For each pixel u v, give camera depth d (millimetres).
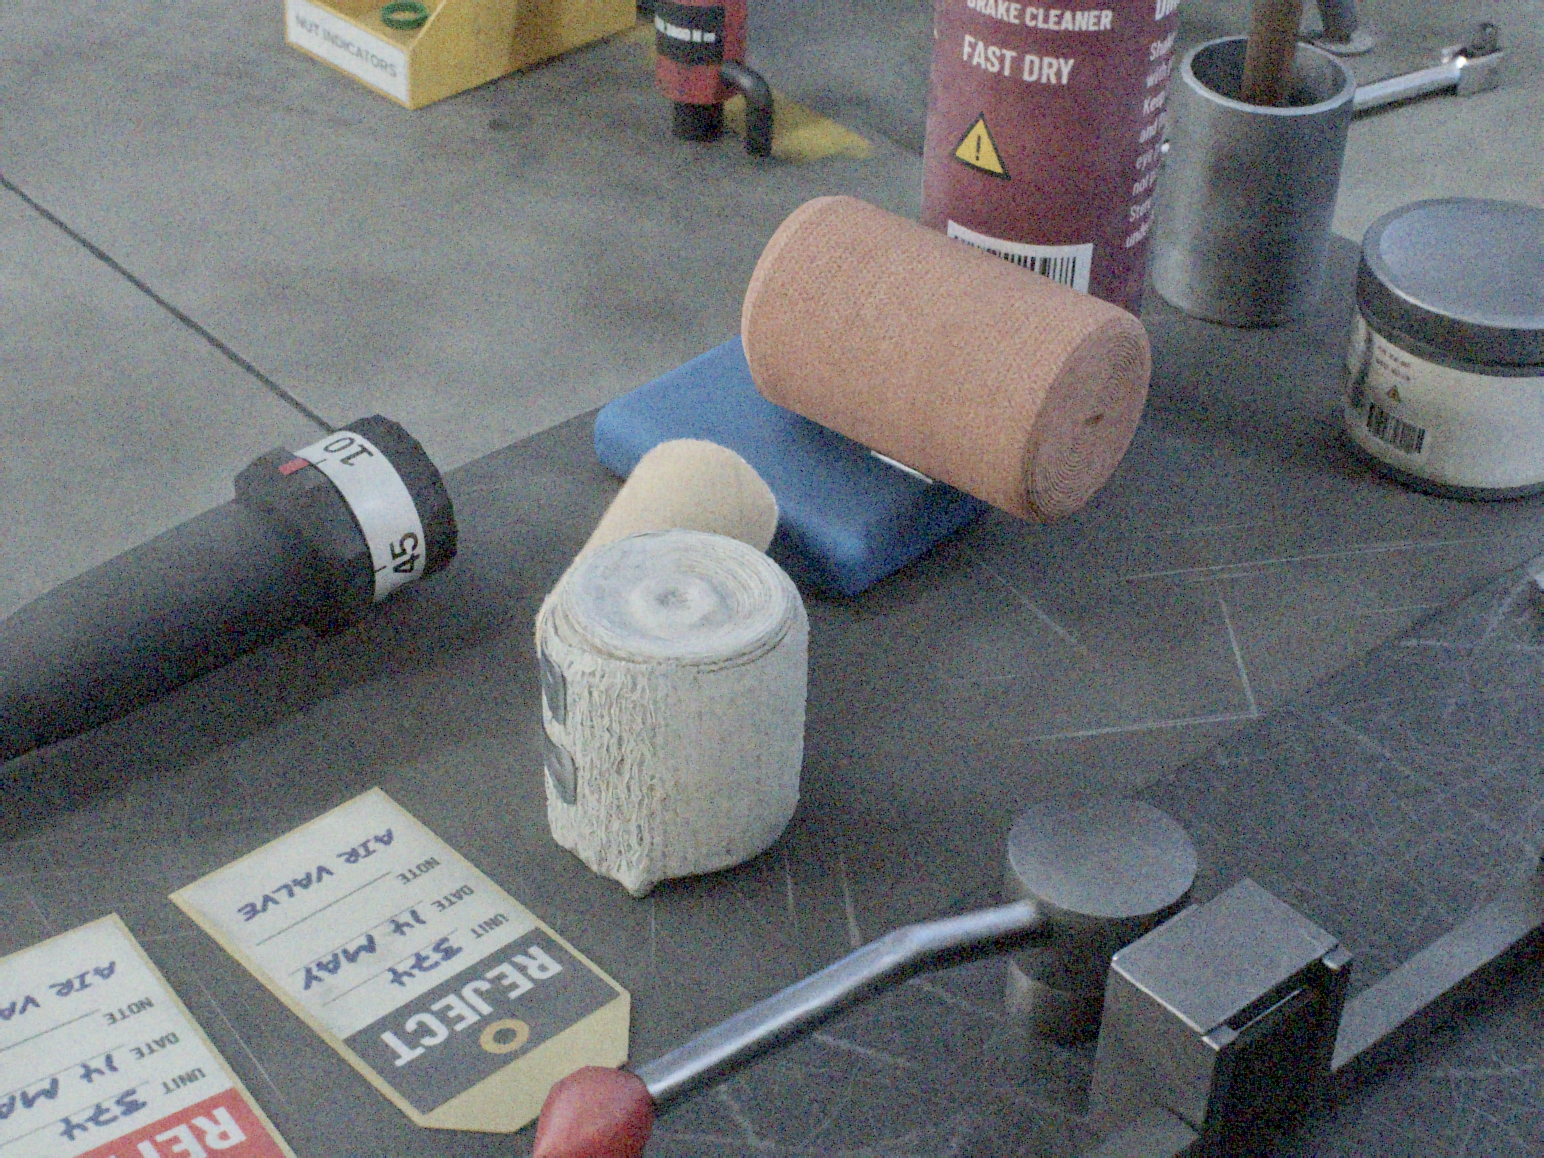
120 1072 616
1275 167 859
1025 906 596
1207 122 860
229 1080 615
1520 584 764
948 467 745
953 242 761
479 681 733
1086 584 778
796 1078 607
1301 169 861
